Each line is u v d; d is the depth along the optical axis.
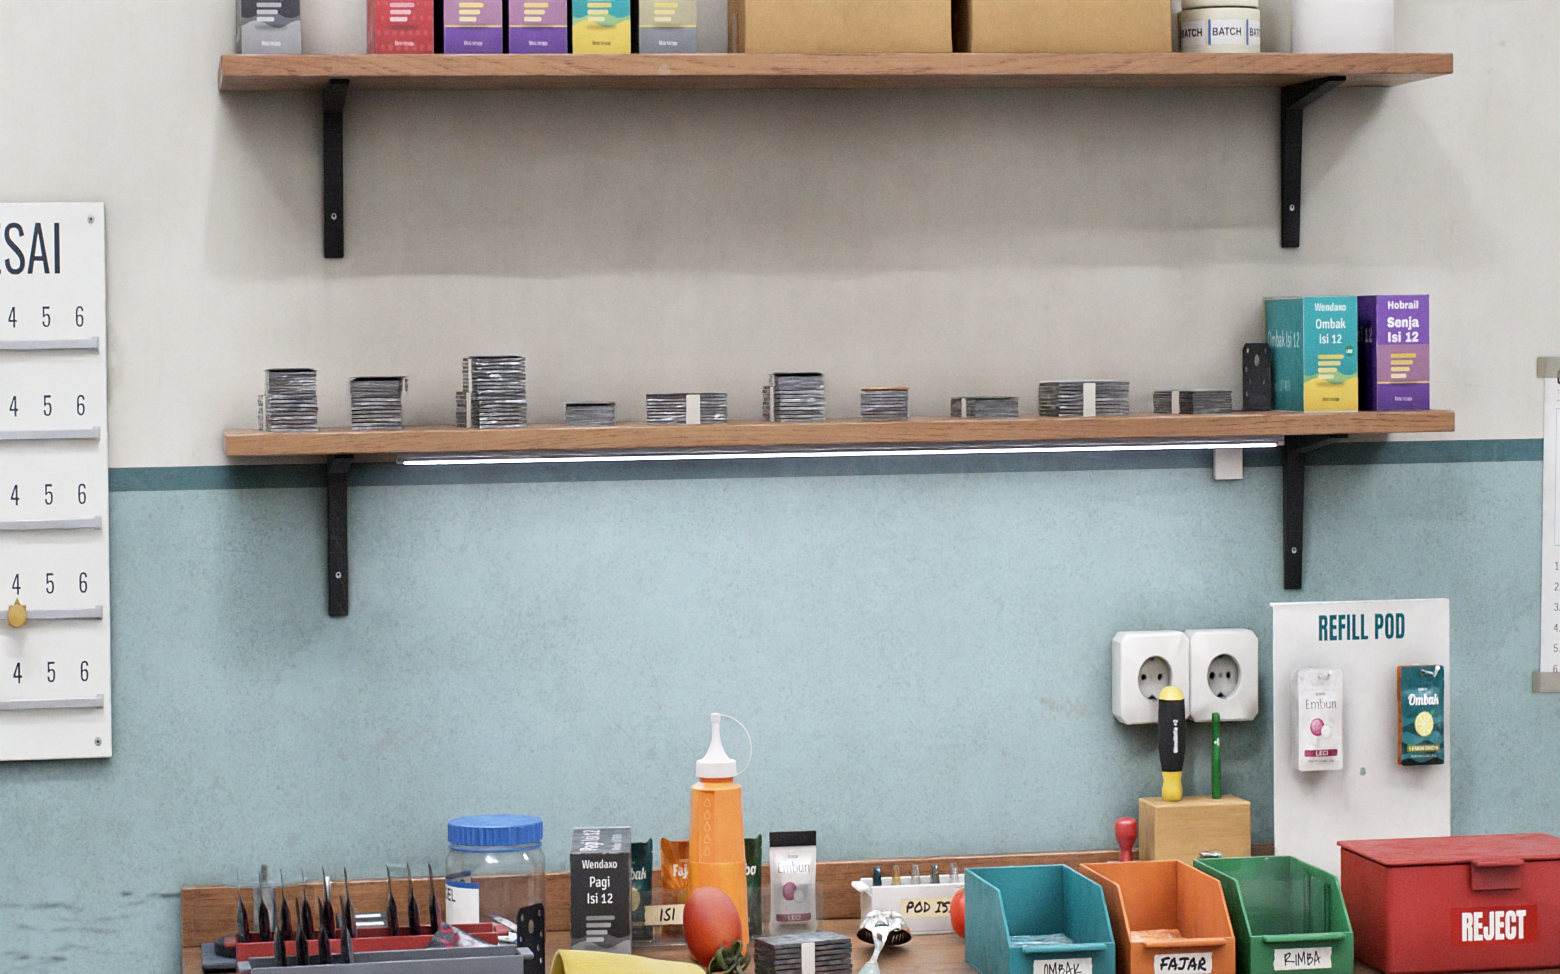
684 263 3.955
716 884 3.708
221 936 3.783
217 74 3.865
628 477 3.950
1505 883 3.591
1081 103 4.027
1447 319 4.105
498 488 3.926
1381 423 3.886
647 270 3.948
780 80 3.840
